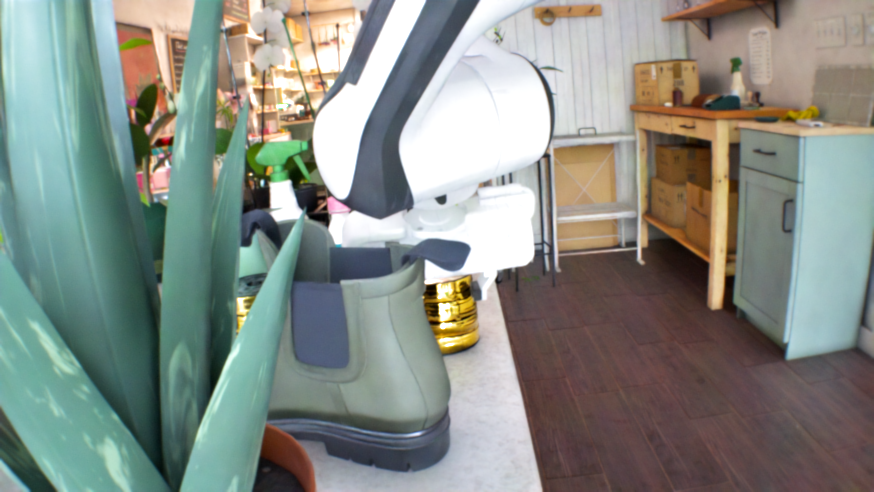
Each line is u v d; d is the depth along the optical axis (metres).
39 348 0.113
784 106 2.226
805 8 1.929
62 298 0.143
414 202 0.383
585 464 1.455
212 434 0.137
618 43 3.212
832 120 1.807
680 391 1.745
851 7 1.636
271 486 0.225
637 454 1.461
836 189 1.647
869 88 1.598
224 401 0.133
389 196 0.353
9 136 0.131
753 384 1.703
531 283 2.958
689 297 2.516
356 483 0.409
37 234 0.138
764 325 1.940
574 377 1.941
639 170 2.988
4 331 0.105
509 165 0.400
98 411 0.131
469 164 0.374
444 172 0.367
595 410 1.715
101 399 0.132
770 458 1.324
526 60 0.396
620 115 3.324
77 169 0.139
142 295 0.168
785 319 1.782
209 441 0.138
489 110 0.367
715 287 2.315
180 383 0.164
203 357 0.173
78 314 0.147
